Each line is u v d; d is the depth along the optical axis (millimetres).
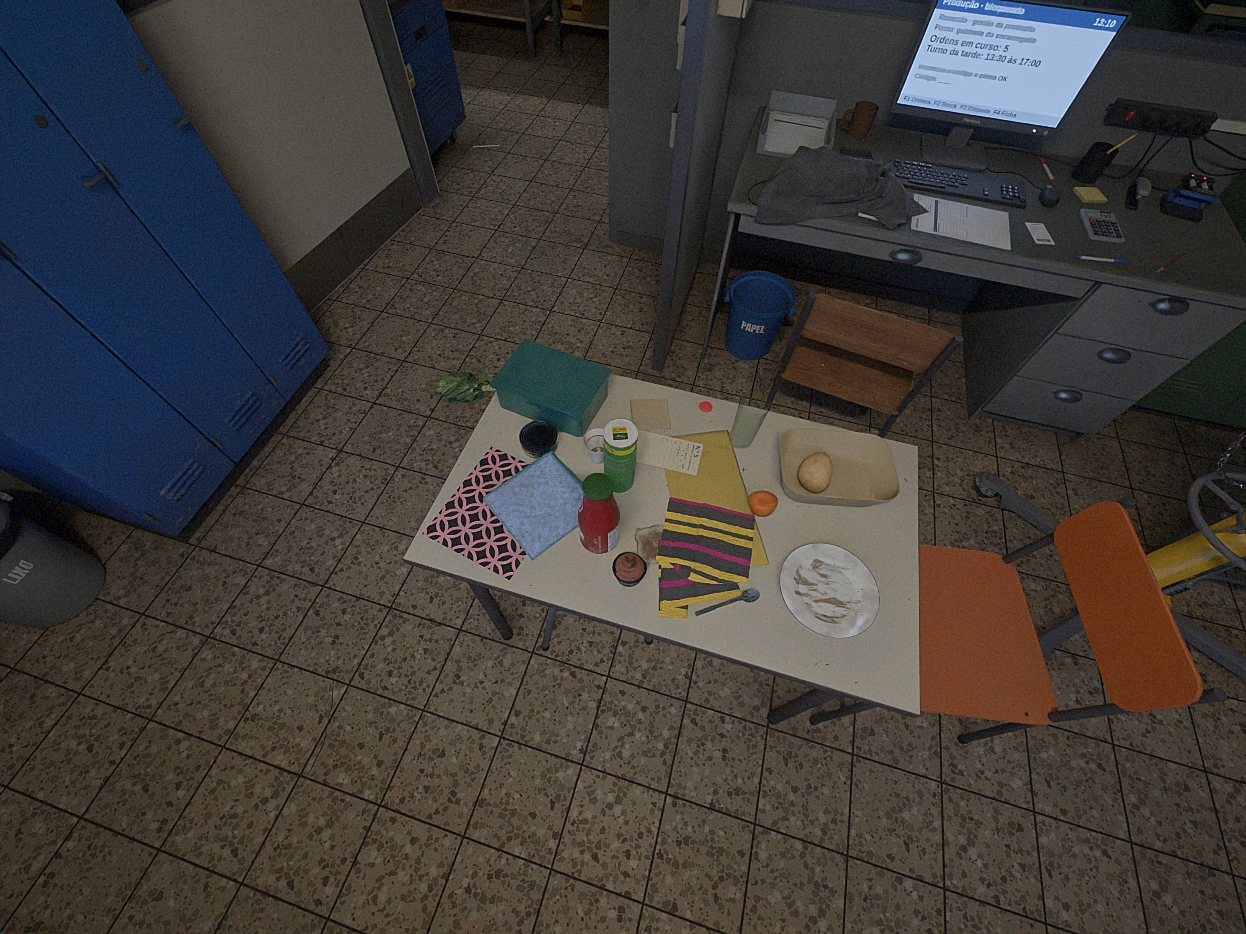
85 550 1813
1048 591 1816
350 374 2263
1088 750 1556
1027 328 1944
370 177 2493
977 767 1526
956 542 1907
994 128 1784
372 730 1540
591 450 1183
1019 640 1274
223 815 1423
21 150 1147
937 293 2516
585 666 1649
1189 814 1476
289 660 1638
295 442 2070
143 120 1350
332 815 1428
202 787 1455
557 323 2459
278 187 2093
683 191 1625
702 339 2426
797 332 1539
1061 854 1420
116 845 1383
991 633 1281
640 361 2344
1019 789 1499
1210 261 1600
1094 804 1484
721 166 2324
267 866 1367
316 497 1943
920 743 1556
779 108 2030
